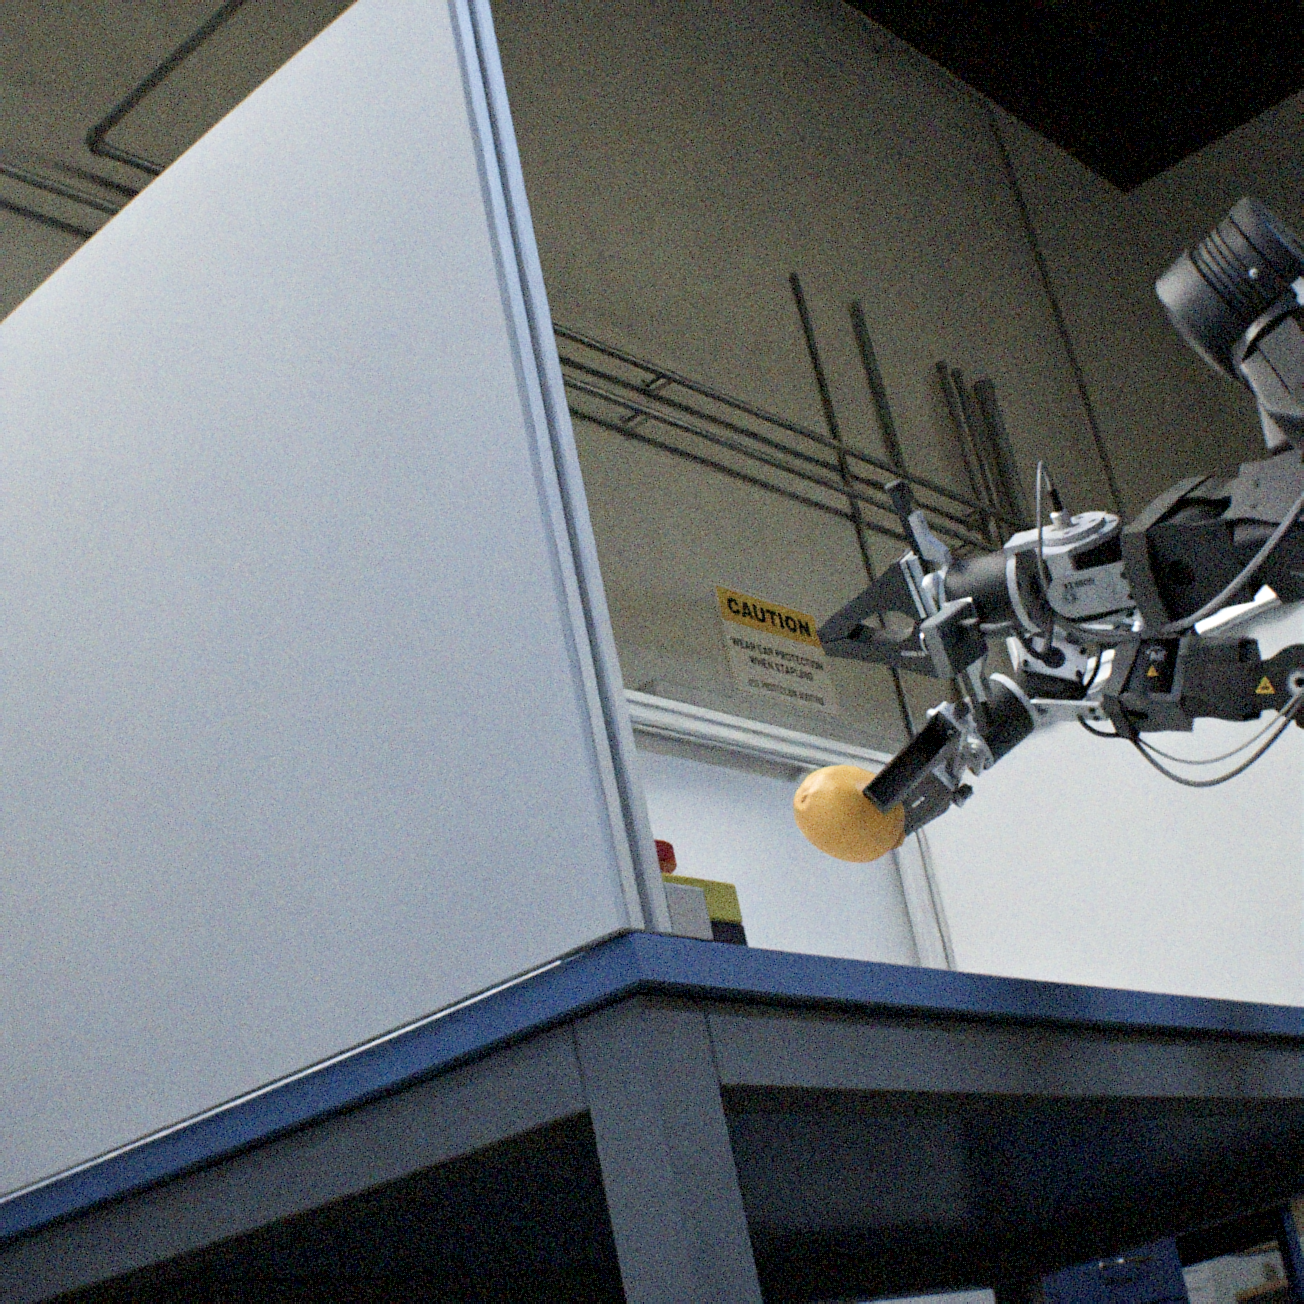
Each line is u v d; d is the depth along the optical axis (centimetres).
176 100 365.8
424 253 109.7
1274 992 217.9
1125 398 652.2
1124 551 125.1
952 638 129.2
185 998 111.8
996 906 243.7
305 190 118.2
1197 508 124.9
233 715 113.3
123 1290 119.5
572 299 435.9
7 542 133.6
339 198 115.8
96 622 124.4
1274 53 702.4
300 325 115.9
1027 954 239.6
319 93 119.3
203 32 314.3
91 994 117.9
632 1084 91.7
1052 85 716.3
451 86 111.0
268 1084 106.0
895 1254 210.3
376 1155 101.8
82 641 125.1
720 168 510.5
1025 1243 226.2
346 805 105.5
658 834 218.8
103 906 118.6
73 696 124.6
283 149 120.6
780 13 578.7
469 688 101.0
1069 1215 212.5
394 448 108.2
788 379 491.0
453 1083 99.1
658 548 421.7
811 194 542.6
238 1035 108.2
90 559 126.1
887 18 628.9
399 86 114.2
